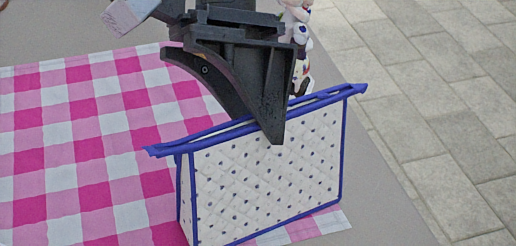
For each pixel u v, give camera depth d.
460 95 1.651
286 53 0.505
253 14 0.490
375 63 1.753
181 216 0.559
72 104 0.702
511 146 1.497
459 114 1.587
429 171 1.420
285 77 0.504
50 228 0.563
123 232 0.562
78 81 0.736
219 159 0.501
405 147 1.482
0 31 0.816
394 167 1.427
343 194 0.609
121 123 0.679
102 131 0.668
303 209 0.579
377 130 1.529
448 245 1.256
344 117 0.553
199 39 0.460
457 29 1.912
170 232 0.564
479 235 1.284
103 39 0.810
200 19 0.463
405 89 1.663
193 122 0.685
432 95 1.646
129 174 0.619
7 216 0.572
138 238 0.558
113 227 0.566
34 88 0.723
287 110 0.528
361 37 1.860
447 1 2.048
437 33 1.891
